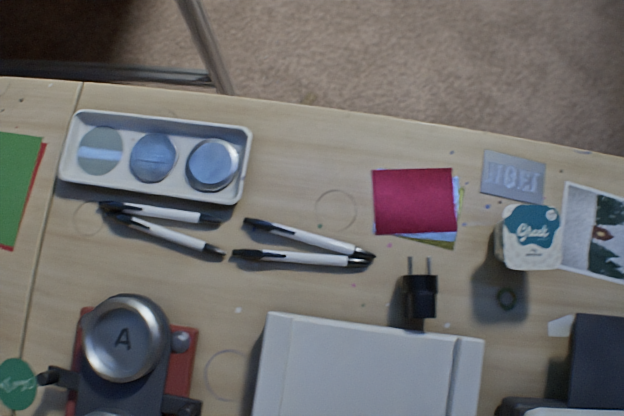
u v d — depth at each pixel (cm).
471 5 153.6
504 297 44.6
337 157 47.9
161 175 46.9
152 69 125.0
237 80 147.8
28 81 50.4
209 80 124.0
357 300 44.8
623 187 46.9
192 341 42.6
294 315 42.3
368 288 45.0
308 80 147.5
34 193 47.4
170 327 42.0
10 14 156.1
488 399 42.5
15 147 48.6
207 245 45.1
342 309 44.6
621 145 142.3
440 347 41.0
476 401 38.8
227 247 46.0
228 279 45.3
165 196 47.2
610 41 151.0
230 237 46.2
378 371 40.7
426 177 47.3
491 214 46.4
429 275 41.5
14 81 50.5
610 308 44.1
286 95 146.5
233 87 132.9
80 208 47.0
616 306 44.2
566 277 44.9
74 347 43.9
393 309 44.6
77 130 48.0
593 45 150.5
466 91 146.4
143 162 47.2
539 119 144.3
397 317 44.4
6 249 46.1
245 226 46.4
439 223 46.2
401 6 153.4
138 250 46.0
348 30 151.4
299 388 40.4
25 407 42.5
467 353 39.7
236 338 44.1
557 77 147.6
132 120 47.8
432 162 47.7
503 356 43.4
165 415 41.0
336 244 44.9
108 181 46.8
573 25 152.2
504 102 145.5
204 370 43.5
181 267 45.6
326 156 47.9
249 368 43.5
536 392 42.5
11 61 126.9
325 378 40.6
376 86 146.9
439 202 46.7
